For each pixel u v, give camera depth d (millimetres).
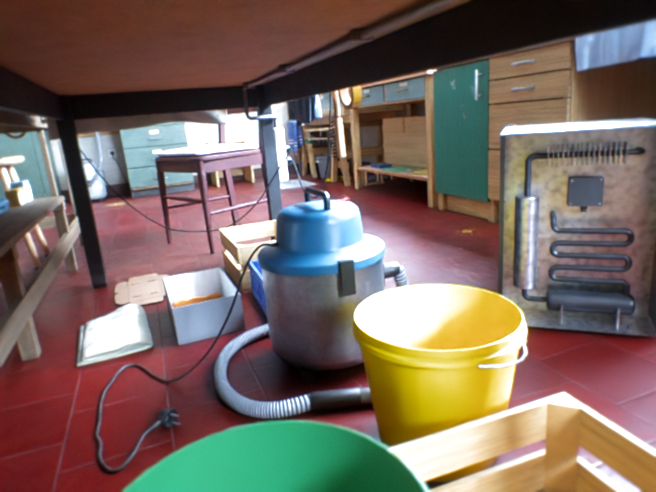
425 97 2766
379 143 4405
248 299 1621
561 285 1275
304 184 4439
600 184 1145
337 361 1041
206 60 1143
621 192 1165
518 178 1243
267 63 1295
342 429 429
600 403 916
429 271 1751
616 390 952
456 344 910
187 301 1514
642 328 1163
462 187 2558
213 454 436
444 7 773
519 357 1106
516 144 1223
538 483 704
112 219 3425
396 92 3057
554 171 1207
